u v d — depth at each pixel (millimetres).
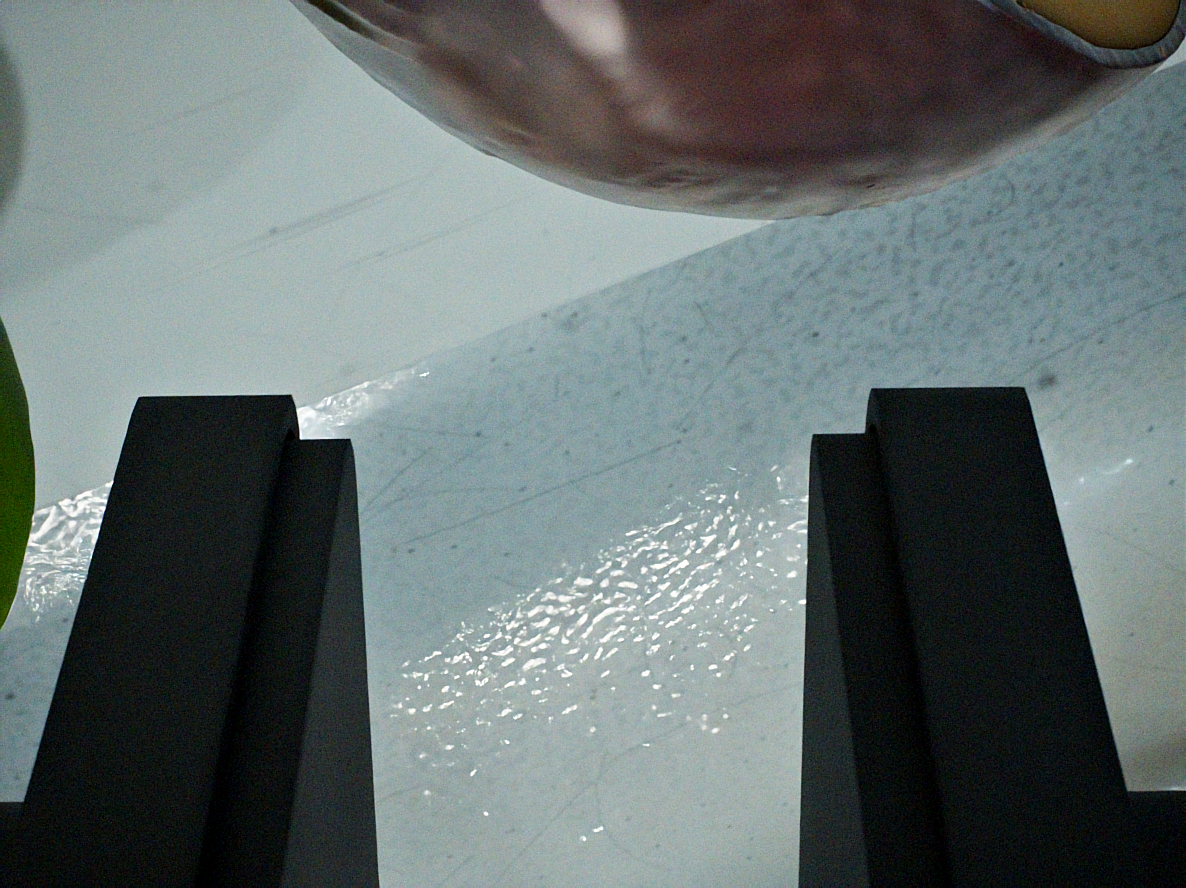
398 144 386
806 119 229
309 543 86
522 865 2254
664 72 223
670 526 2005
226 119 373
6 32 352
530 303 416
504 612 2015
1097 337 2005
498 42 224
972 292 1927
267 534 86
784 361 1916
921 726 77
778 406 1948
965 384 1996
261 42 366
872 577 84
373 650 1998
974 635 79
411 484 1885
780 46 222
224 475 87
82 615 80
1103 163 1875
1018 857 71
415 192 393
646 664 2114
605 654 2088
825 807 88
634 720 2160
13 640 1870
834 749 84
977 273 1914
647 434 1925
